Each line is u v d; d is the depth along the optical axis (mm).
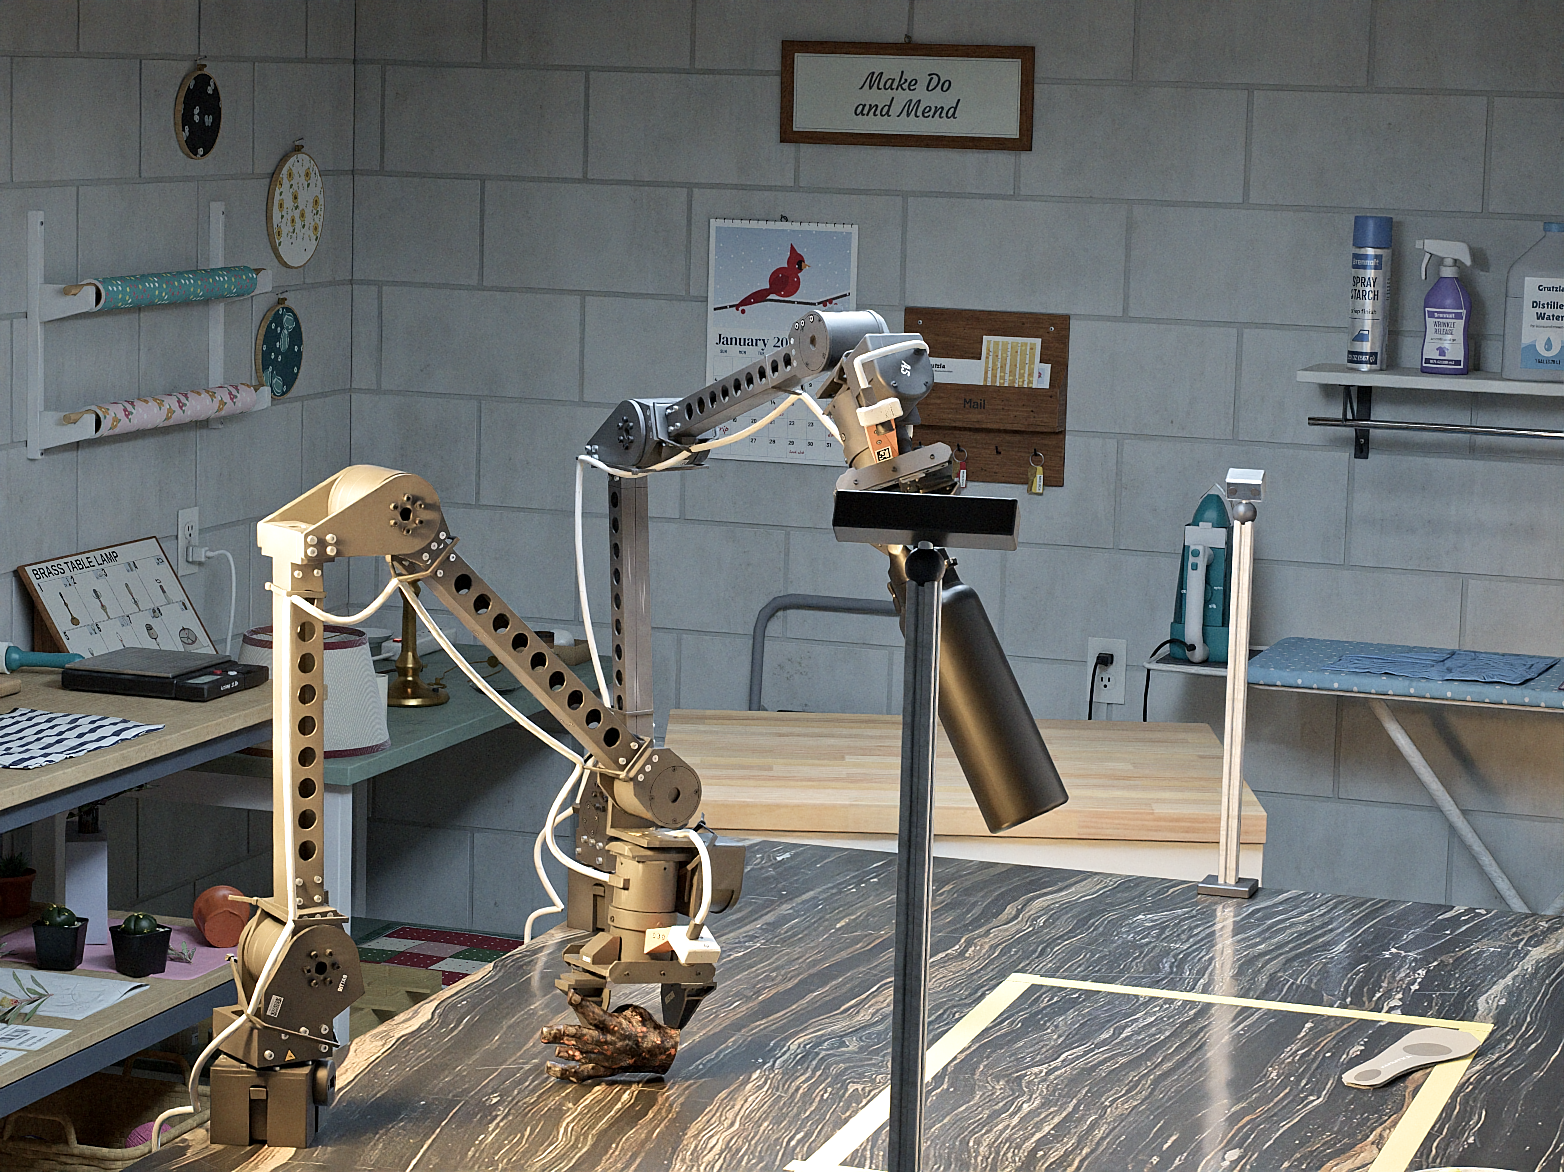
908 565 2518
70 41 5910
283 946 3143
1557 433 6056
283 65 6613
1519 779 6329
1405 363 6308
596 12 6713
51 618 5848
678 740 5032
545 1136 3223
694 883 3406
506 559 6903
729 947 3934
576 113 6750
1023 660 6599
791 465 6695
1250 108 6346
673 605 6803
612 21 6705
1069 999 3753
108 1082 5681
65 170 5924
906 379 3429
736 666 6777
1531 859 6339
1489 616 6312
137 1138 5526
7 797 4724
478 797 6981
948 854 4659
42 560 5943
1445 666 6031
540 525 6872
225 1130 3171
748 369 3672
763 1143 3220
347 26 6844
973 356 6545
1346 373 6142
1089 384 6494
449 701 6280
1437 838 6388
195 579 6437
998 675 3409
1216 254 6392
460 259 6860
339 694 5758
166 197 6243
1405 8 6236
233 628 6585
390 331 6925
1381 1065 3511
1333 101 6294
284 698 3125
